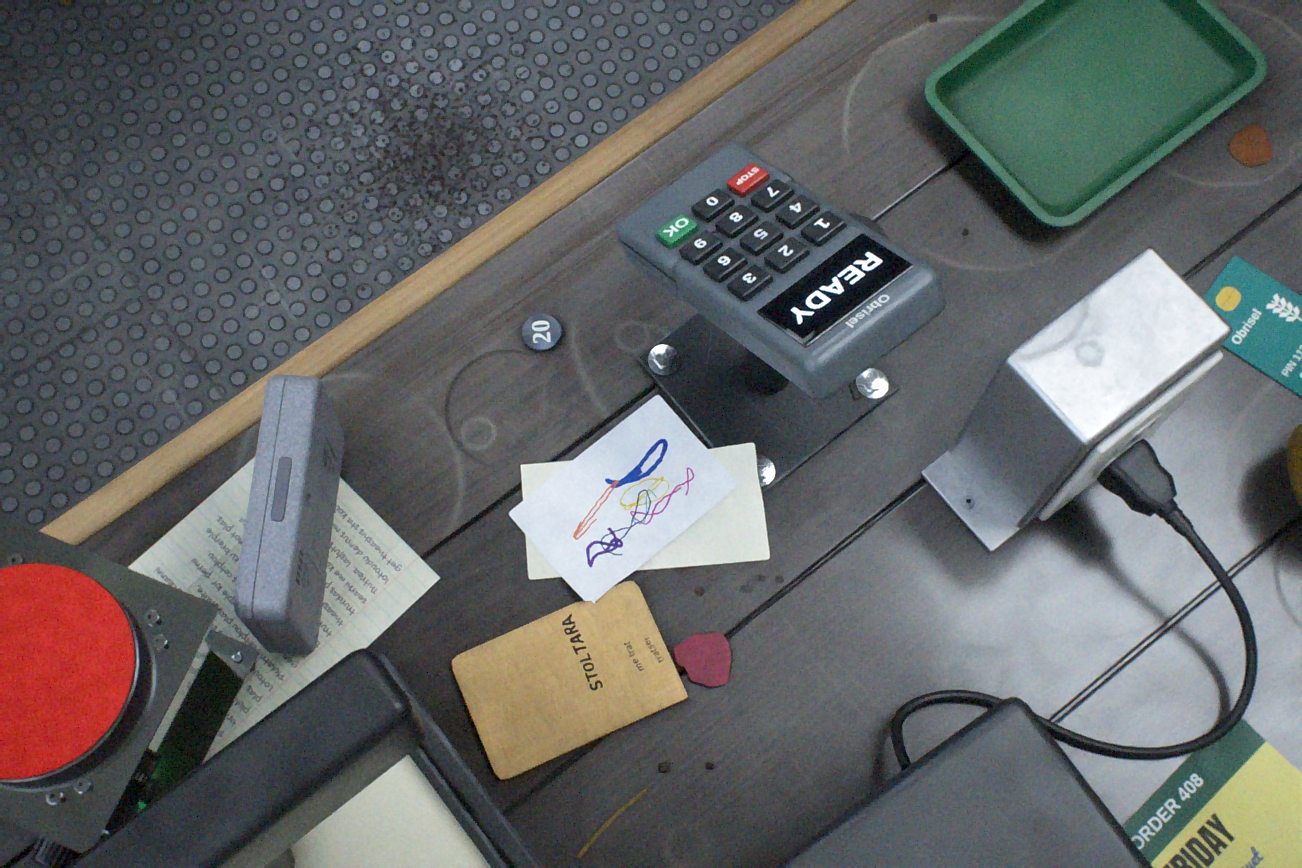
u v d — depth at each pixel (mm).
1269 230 1060
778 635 974
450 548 986
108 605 832
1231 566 992
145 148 2090
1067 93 1085
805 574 991
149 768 883
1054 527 997
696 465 1002
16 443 1968
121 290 2030
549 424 1012
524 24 2155
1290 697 968
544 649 962
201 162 2086
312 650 952
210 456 1002
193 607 853
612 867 932
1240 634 979
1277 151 1077
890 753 954
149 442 1971
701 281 891
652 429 1009
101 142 2091
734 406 1012
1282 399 1025
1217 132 1081
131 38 2138
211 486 996
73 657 824
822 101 1084
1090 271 1049
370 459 1003
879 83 1088
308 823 622
